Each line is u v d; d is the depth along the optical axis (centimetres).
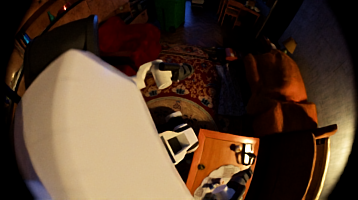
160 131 104.4
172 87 142.9
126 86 6.8
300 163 30.3
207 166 63.5
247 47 190.3
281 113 63.6
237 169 61.2
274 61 89.3
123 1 103.5
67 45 6.7
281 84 77.2
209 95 139.9
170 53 167.9
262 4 136.9
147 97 136.5
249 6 162.7
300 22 50.8
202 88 143.6
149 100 134.9
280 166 49.3
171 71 44.3
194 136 62.8
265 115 79.3
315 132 29.1
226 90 135.3
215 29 208.5
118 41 112.8
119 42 114.4
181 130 61.6
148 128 6.3
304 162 26.8
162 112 129.4
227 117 128.6
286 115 63.2
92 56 5.9
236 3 145.6
